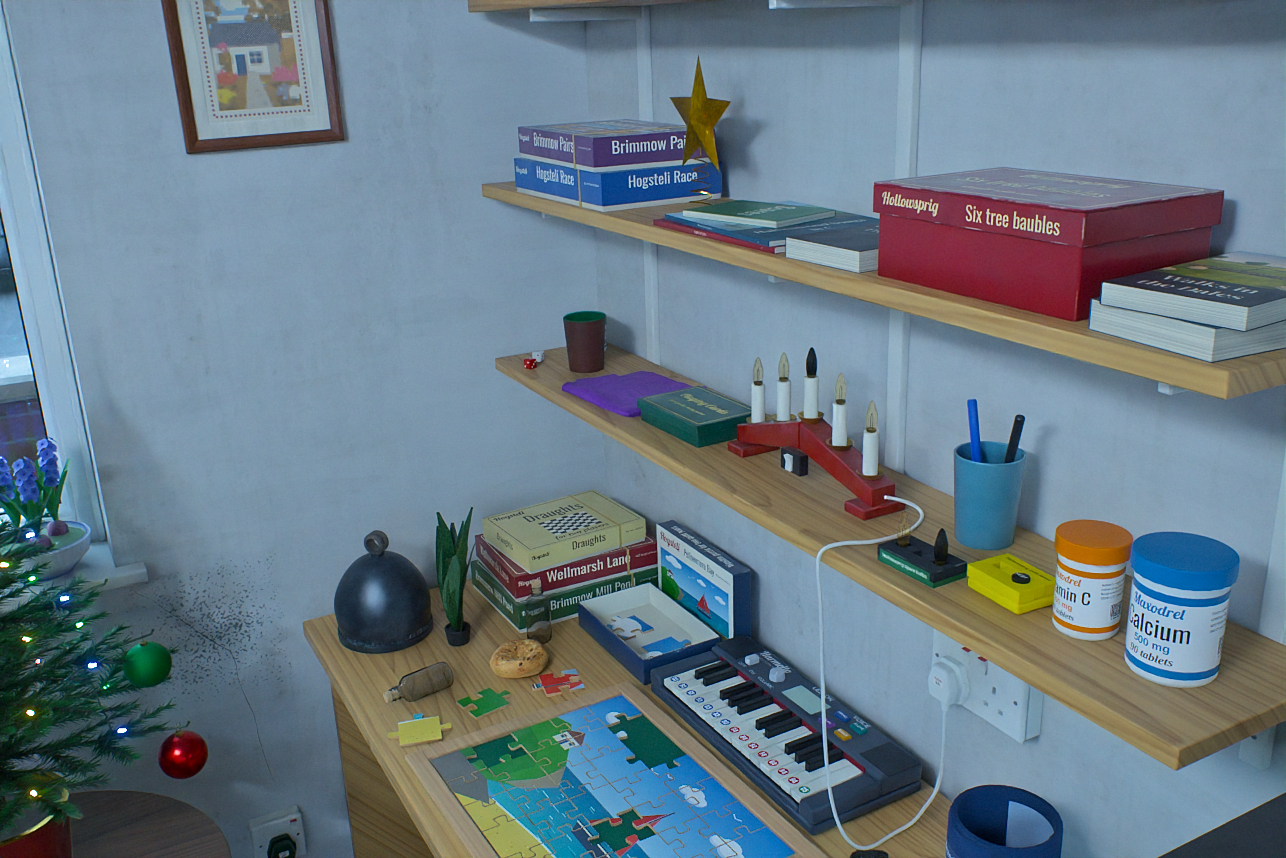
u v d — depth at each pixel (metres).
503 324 2.024
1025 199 0.944
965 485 1.194
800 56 1.464
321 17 1.734
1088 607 1.014
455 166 1.908
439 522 1.814
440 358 1.985
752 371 1.695
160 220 1.716
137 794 1.742
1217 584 0.914
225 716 1.970
